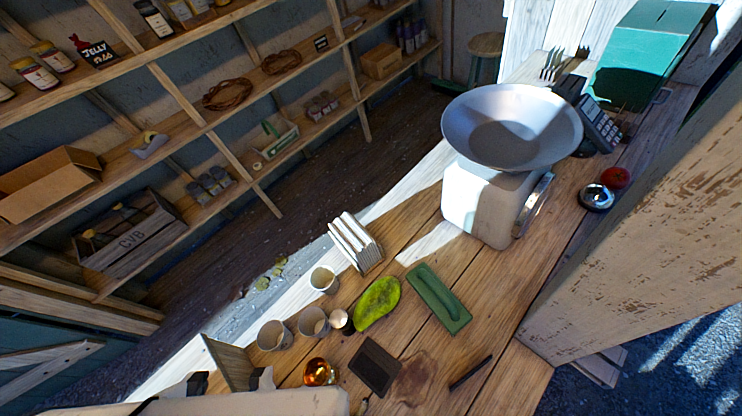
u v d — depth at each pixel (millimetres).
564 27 1158
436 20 2399
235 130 1845
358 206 2013
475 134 637
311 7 1833
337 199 2083
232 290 1752
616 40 855
